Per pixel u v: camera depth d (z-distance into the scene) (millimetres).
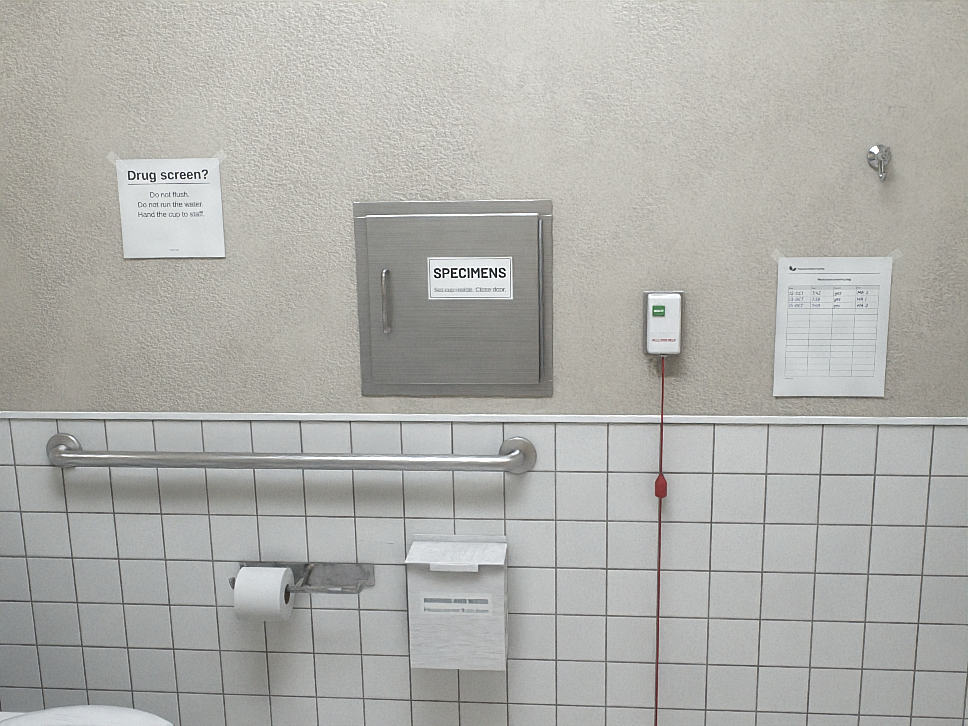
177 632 2273
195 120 2025
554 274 2025
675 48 1913
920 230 1942
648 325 1989
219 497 2193
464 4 1931
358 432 2133
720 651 2163
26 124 2058
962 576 2079
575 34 1924
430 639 2109
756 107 1922
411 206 2016
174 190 2057
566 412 2083
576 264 2017
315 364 2110
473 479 2132
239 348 2118
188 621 2264
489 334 2043
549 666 2207
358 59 1971
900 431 2027
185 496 2200
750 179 1951
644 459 2088
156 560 2239
